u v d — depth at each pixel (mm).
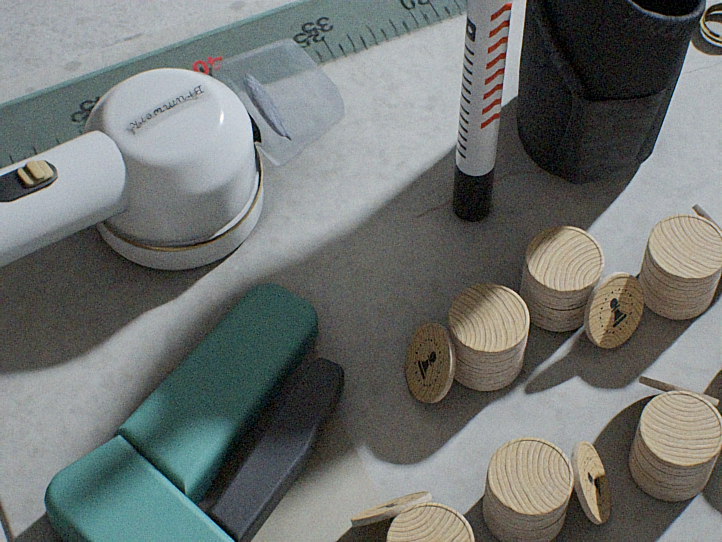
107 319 612
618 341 601
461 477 575
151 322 611
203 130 589
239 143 597
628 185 645
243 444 583
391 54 683
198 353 580
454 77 676
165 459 557
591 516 549
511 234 632
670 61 570
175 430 563
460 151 602
